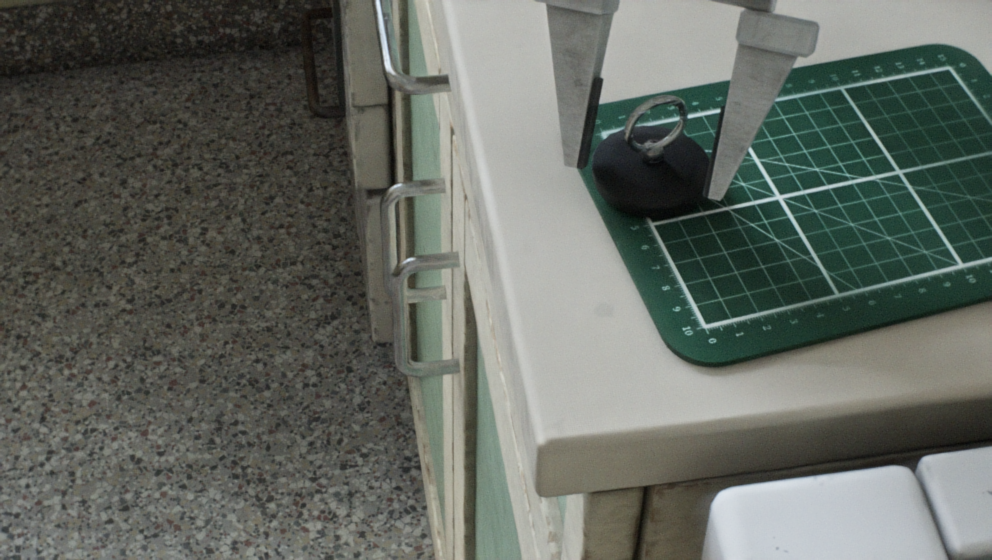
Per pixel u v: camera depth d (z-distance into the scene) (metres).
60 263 1.738
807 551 0.482
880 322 0.542
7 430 1.580
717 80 0.631
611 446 0.513
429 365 0.965
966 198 0.584
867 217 0.576
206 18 1.941
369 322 1.685
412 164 1.282
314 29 1.979
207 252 1.751
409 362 0.959
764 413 0.518
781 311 0.544
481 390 0.922
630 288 0.555
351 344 1.664
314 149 1.865
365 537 1.503
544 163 0.597
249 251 1.753
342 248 1.758
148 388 1.621
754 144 0.602
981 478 0.500
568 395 0.522
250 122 1.897
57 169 1.840
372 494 1.537
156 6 1.916
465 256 0.866
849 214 0.577
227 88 1.939
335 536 1.503
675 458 0.523
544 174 0.593
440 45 0.888
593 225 0.575
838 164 0.595
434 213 1.120
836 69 0.633
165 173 1.836
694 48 0.644
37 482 1.538
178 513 1.517
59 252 1.749
